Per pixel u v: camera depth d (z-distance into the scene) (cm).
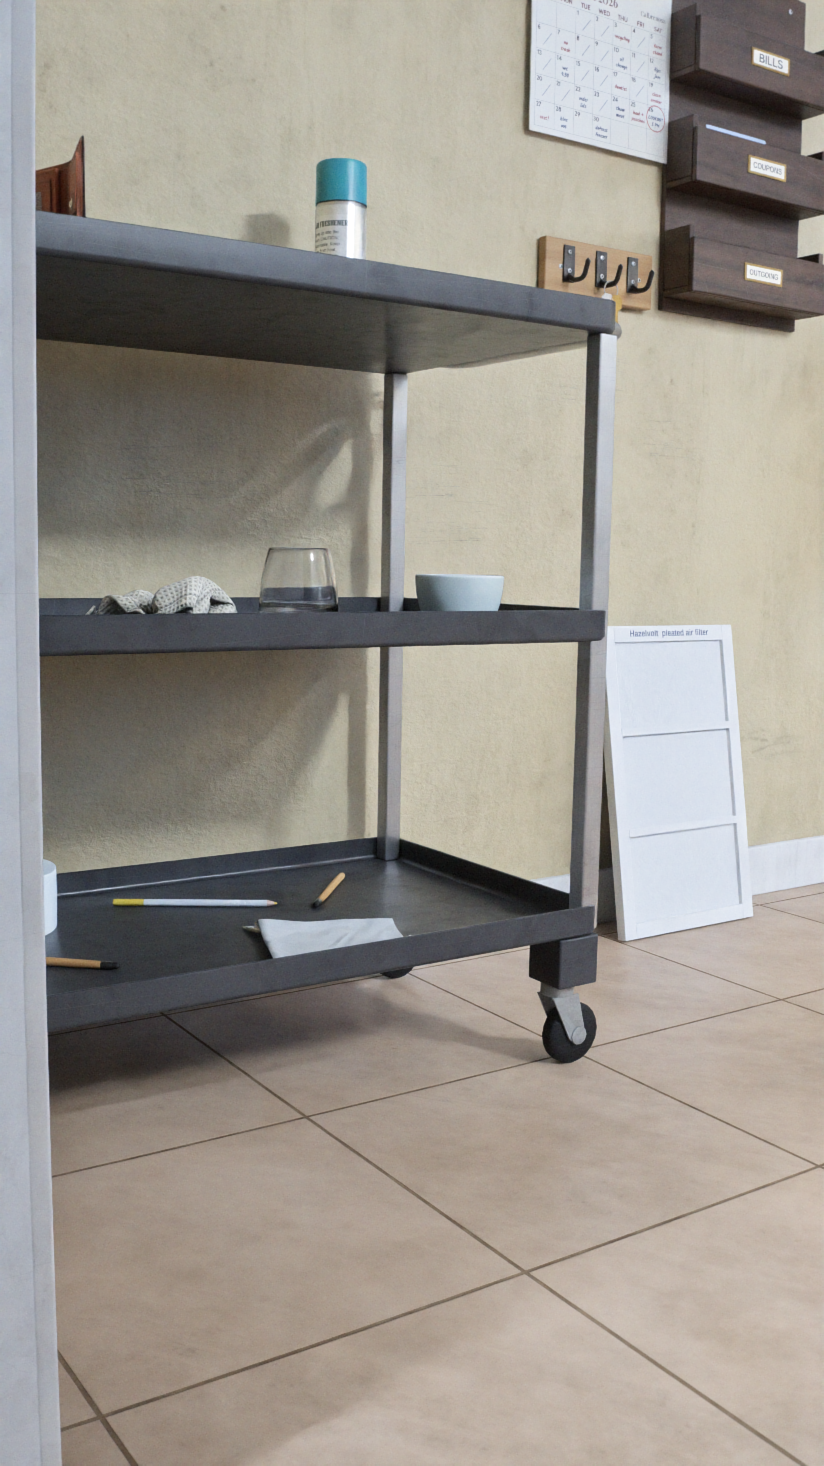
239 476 178.0
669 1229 119.4
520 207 197.9
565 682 213.3
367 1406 93.2
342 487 186.8
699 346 221.0
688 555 225.0
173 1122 140.7
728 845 225.2
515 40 193.9
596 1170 131.1
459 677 201.7
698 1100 148.7
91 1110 143.2
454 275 134.3
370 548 190.5
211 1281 109.4
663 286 213.6
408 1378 96.6
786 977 193.9
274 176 175.6
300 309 135.8
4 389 67.6
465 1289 109.0
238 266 121.4
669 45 208.4
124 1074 153.5
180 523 174.2
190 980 127.2
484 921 158.4
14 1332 73.7
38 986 72.8
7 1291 73.2
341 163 163.6
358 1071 155.9
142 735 174.7
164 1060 158.1
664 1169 131.4
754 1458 87.9
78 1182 126.5
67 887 166.2
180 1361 98.1
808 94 217.7
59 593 166.4
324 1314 104.9
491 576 147.2
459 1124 141.6
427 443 193.7
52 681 167.2
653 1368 98.2
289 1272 111.1
